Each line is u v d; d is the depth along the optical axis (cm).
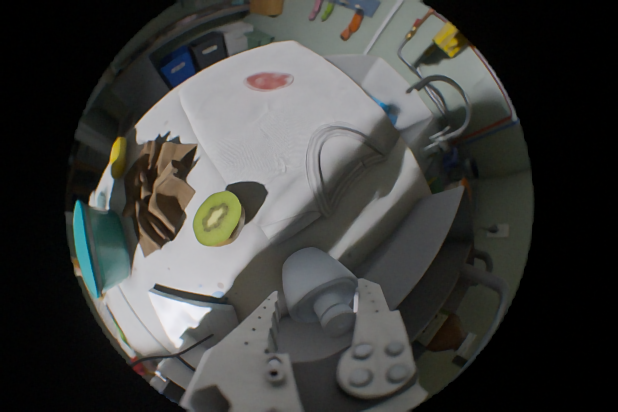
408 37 20.7
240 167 15.4
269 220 15.6
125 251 10.7
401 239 15.3
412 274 9.2
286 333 11.5
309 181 17.0
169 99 15.4
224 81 16.1
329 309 5.9
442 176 38.9
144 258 12.8
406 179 20.6
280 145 16.7
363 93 19.2
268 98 17.2
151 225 12.4
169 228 13.4
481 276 6.0
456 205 10.4
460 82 18.5
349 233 18.0
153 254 13.4
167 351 10.2
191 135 15.9
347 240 17.9
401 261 11.9
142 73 35.5
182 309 12.0
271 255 16.4
